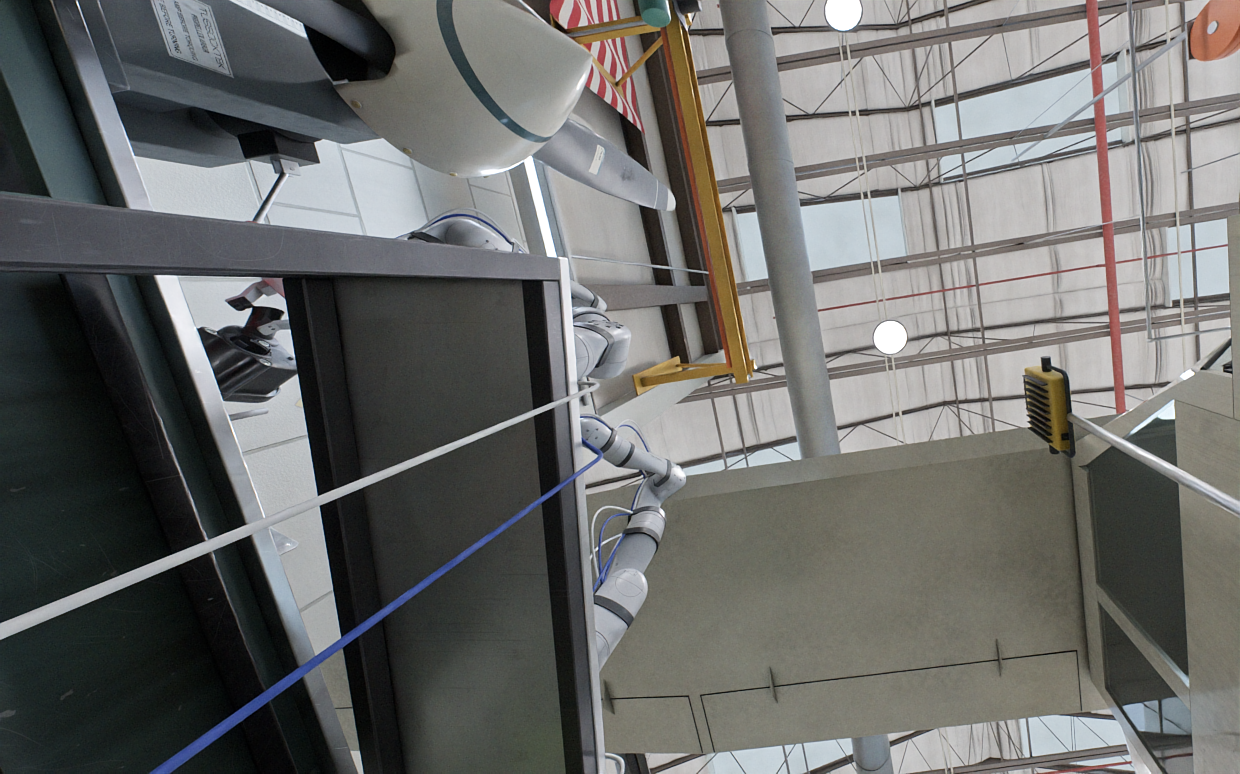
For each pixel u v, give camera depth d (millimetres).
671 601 1749
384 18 516
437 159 624
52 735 336
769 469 1698
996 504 1659
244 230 204
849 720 1820
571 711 477
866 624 1743
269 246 213
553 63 611
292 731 473
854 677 1781
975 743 6960
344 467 449
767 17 3650
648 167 3217
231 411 870
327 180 1105
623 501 1715
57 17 385
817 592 1727
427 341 447
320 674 490
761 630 1757
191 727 403
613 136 3019
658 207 1441
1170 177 5175
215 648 408
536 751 514
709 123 5194
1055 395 982
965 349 4530
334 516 446
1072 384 5868
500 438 461
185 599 411
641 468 1120
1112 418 1641
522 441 462
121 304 405
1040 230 5636
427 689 503
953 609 1724
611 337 693
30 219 150
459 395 455
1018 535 1673
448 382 453
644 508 1039
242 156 681
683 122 2292
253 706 186
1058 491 1646
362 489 469
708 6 5069
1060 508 1655
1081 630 1728
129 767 367
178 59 471
